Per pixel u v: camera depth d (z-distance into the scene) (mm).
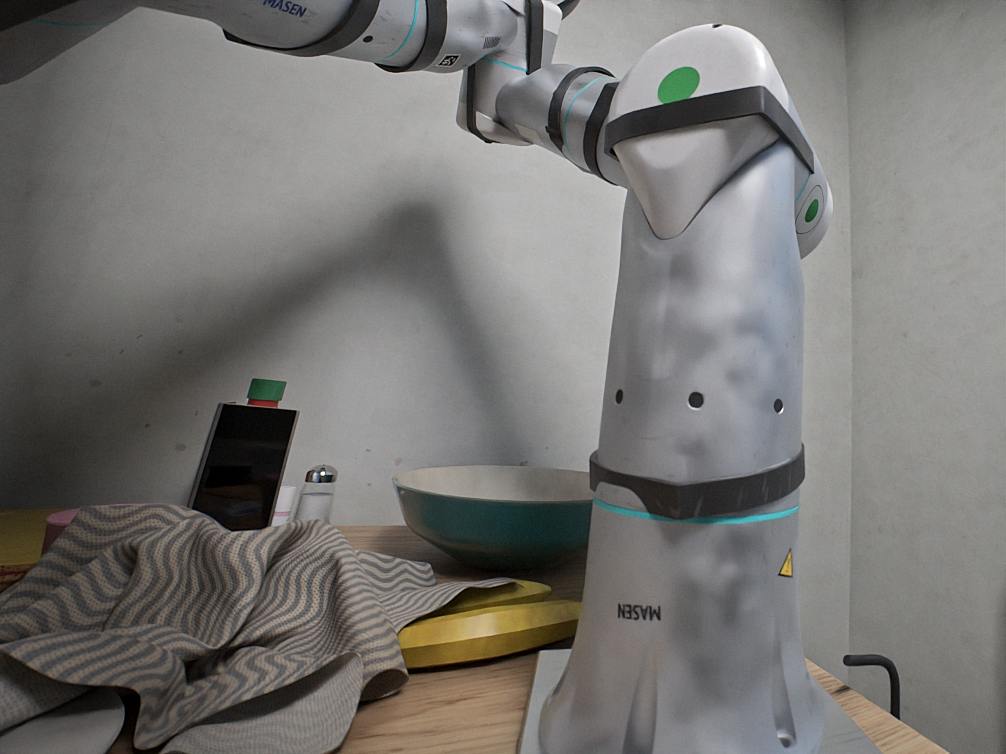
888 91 1250
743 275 260
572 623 329
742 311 254
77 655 168
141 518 252
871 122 1288
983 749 669
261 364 557
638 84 297
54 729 155
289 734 191
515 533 425
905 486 942
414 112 743
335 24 295
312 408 579
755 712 195
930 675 783
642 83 296
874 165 1242
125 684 168
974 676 716
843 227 1261
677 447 227
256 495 366
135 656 181
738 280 258
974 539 784
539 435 743
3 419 409
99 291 477
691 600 204
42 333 441
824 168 1277
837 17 1501
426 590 317
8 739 149
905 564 893
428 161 741
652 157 272
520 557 443
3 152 449
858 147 1317
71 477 430
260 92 619
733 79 272
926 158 1085
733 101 262
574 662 214
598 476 244
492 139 537
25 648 157
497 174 803
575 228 864
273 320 576
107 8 192
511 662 290
